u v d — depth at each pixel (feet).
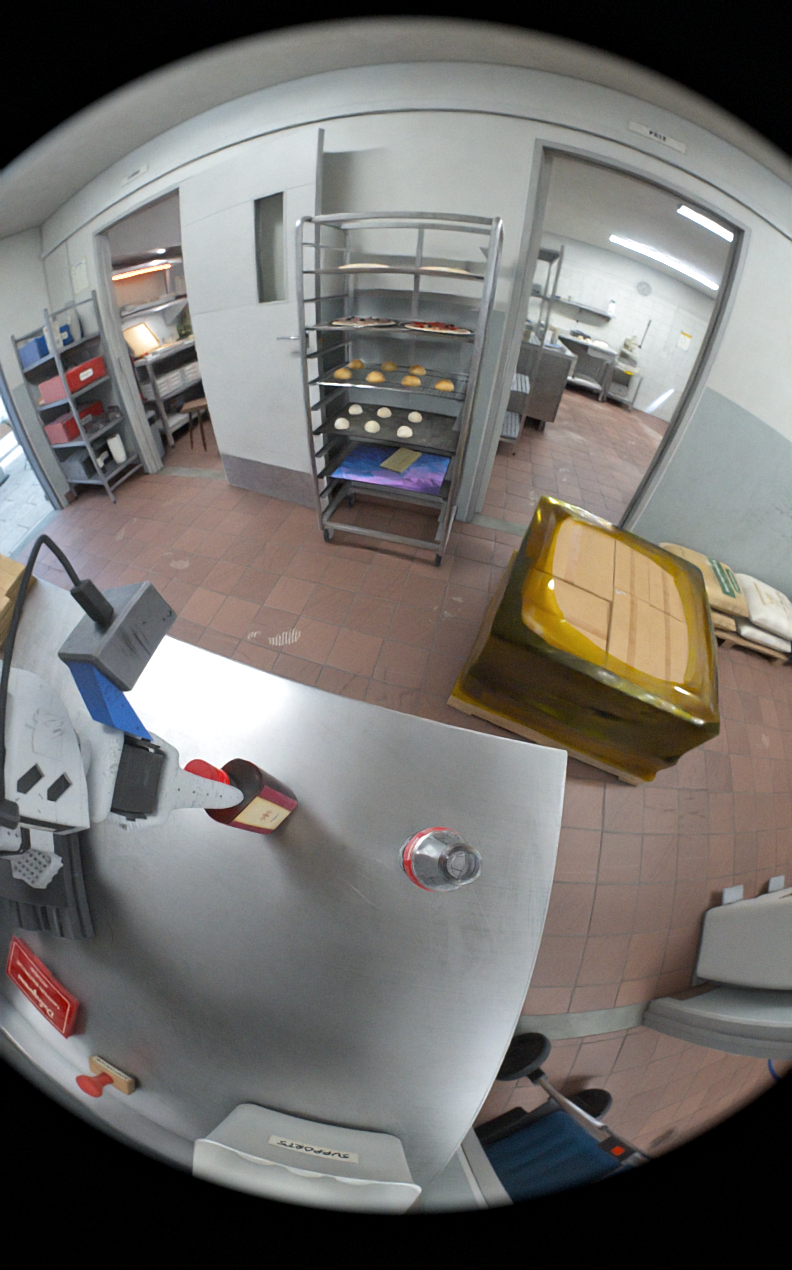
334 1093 0.376
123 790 0.352
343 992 0.661
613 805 3.612
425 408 5.150
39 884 0.511
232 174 1.892
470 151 1.732
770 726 4.177
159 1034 0.395
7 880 0.473
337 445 6.089
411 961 0.745
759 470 3.739
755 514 4.326
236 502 6.817
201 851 0.893
